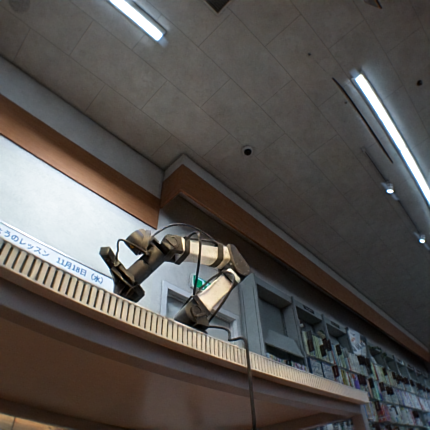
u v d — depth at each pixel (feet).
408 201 14.262
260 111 10.987
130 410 3.346
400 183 13.455
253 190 13.550
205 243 12.005
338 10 8.552
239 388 2.210
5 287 1.358
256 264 14.030
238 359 2.173
